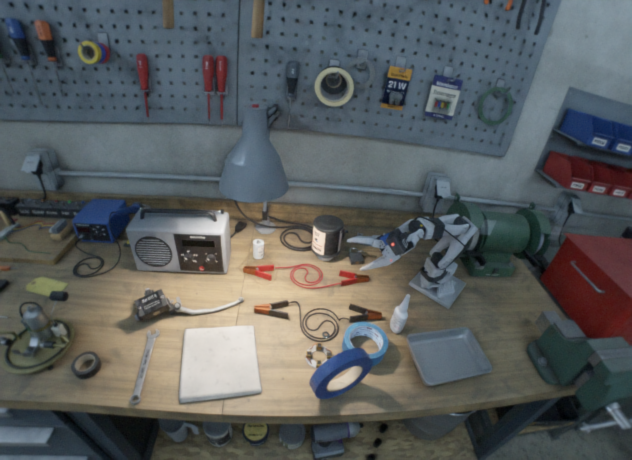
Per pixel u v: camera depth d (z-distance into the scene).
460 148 1.008
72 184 0.962
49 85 0.763
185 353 0.632
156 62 0.773
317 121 0.923
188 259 0.790
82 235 0.857
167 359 0.620
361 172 1.049
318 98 0.883
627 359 0.551
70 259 0.807
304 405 0.587
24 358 0.535
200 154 0.960
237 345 0.674
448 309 0.858
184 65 0.789
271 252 0.967
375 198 1.112
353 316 0.773
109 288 0.749
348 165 1.030
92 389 0.533
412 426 1.170
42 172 0.864
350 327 0.722
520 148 1.036
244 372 0.621
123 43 0.731
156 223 0.764
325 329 0.753
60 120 0.823
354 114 0.920
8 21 0.642
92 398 0.519
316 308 0.800
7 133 0.834
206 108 0.867
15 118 0.800
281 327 0.741
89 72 0.760
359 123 0.937
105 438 0.721
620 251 0.922
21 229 0.847
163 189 1.015
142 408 0.525
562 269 0.966
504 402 0.646
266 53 0.797
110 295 0.731
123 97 0.814
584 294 0.867
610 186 0.990
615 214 1.260
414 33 0.792
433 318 0.824
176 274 0.831
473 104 0.936
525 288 0.975
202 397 0.563
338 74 0.813
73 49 0.720
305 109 0.899
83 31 0.699
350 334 0.706
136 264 0.798
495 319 0.843
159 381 0.577
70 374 0.547
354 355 0.556
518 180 1.114
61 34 0.696
